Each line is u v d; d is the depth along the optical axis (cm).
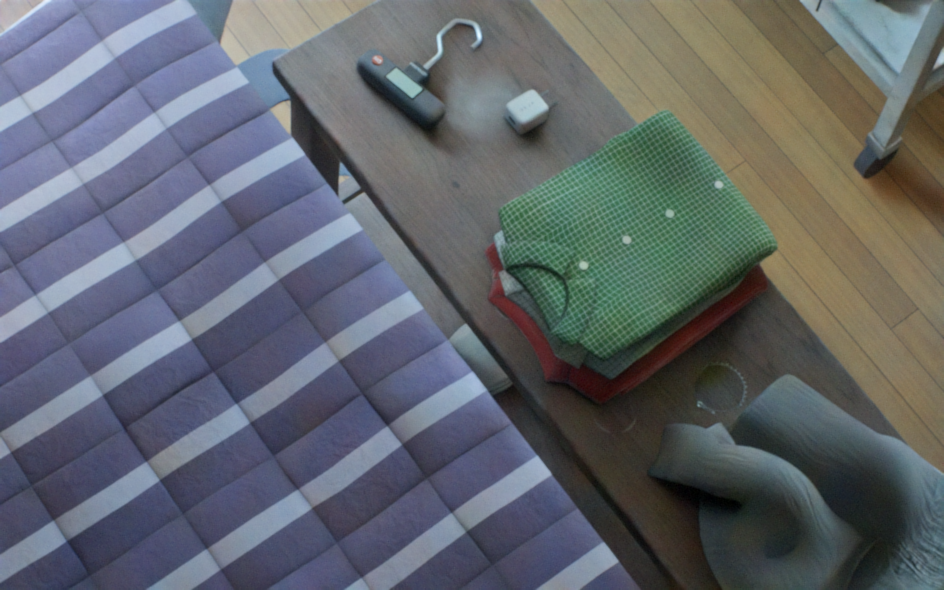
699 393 211.5
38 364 192.0
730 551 195.8
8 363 191.8
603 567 186.5
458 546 186.1
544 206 208.2
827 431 202.6
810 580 195.2
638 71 285.5
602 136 225.8
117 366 192.7
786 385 207.1
